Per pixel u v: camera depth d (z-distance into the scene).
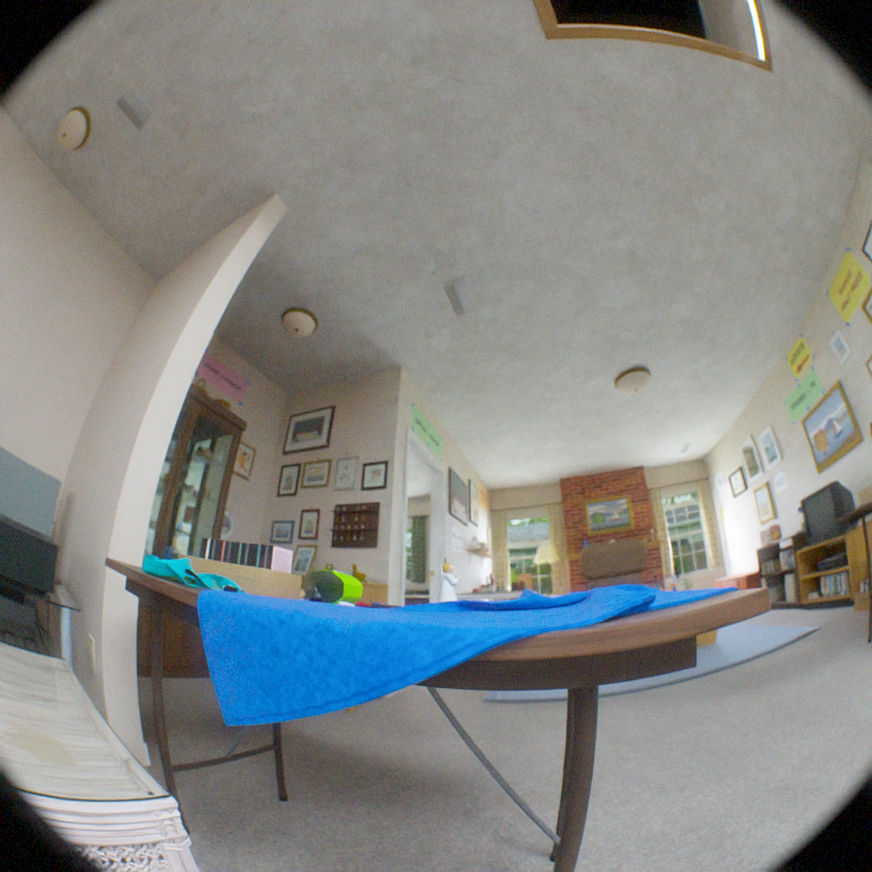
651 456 4.775
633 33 0.542
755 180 1.020
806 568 1.682
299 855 0.283
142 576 0.409
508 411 3.631
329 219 1.670
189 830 0.216
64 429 1.165
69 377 1.204
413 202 1.604
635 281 1.987
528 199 1.557
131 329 1.571
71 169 0.743
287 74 0.844
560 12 0.716
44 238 0.820
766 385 2.784
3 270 0.569
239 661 0.278
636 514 4.859
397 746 1.056
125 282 1.570
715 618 0.177
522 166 1.377
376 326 2.509
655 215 1.498
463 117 1.149
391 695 1.822
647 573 4.254
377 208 1.630
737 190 1.143
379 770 0.824
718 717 0.738
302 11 0.532
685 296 2.019
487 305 2.314
